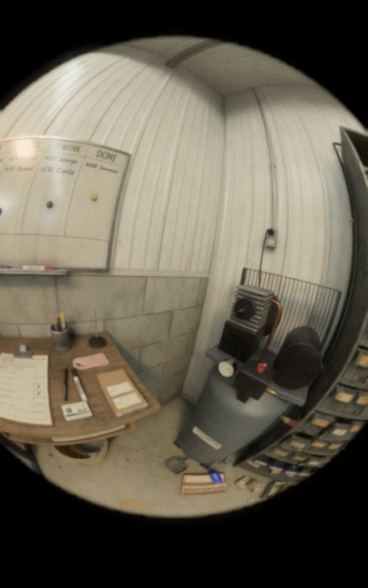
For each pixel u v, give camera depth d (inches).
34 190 11.69
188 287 36.09
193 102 22.91
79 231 18.09
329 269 18.01
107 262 21.89
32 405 5.53
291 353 12.29
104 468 10.65
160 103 18.32
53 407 7.06
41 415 5.20
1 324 10.97
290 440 8.06
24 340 13.60
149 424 31.86
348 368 7.09
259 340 19.64
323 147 12.15
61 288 18.25
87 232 18.92
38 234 14.04
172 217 29.09
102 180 18.06
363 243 9.21
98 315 23.07
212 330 39.42
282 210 25.13
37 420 4.33
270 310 22.47
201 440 15.36
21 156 7.62
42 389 8.24
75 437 10.07
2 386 4.38
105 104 12.16
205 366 40.47
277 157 23.11
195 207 32.34
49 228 14.98
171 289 32.68
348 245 14.15
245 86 17.72
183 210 30.48
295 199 22.33
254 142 26.55
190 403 43.43
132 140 19.06
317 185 17.40
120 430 15.63
